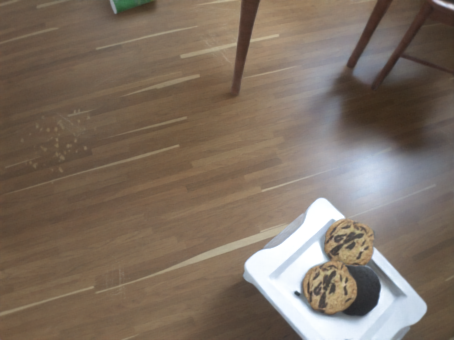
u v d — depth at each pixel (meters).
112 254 1.136
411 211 1.277
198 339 1.058
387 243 1.223
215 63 1.459
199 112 1.364
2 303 1.041
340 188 1.290
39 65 1.393
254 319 1.095
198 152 1.300
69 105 1.332
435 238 1.244
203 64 1.453
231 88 1.379
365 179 1.312
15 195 1.180
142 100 1.365
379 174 1.325
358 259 1.040
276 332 1.084
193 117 1.353
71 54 1.425
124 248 1.147
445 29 1.676
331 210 1.096
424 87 1.511
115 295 1.087
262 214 1.230
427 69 1.554
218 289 1.122
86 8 1.530
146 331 1.054
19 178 1.205
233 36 1.524
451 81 1.542
